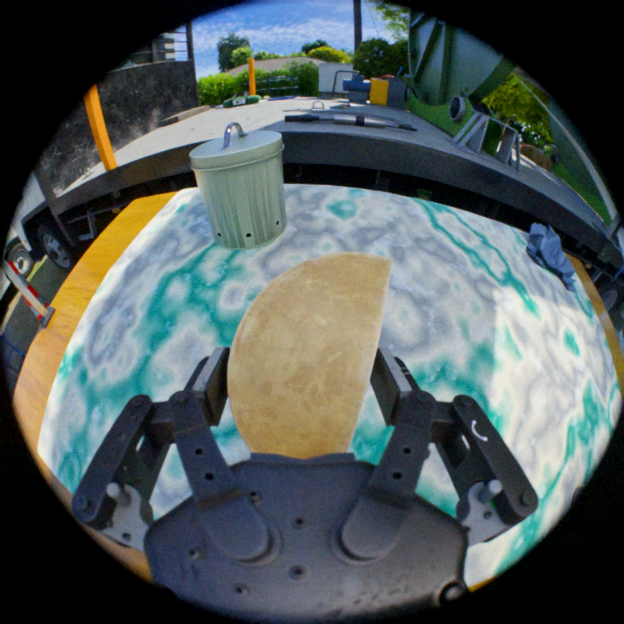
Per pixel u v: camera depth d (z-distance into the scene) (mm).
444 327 355
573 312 383
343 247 461
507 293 406
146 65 865
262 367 106
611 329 351
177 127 1184
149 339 333
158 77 1117
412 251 459
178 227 516
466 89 698
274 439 95
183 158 682
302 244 463
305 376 106
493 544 143
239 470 53
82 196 738
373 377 121
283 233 485
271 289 122
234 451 249
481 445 57
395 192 1014
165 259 444
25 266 1672
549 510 144
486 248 493
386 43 3044
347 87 1499
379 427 270
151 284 402
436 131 955
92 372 286
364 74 4310
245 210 383
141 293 390
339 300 121
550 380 287
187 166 713
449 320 361
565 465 184
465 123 749
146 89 1083
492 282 423
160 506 188
